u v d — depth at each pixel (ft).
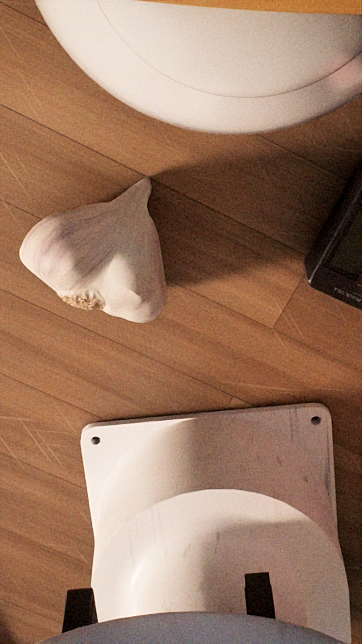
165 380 2.020
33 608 2.199
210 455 1.911
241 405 2.041
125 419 2.048
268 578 0.639
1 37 1.792
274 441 2.000
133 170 1.876
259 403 2.040
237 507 1.831
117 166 1.873
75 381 2.018
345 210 1.829
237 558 1.781
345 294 1.874
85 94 1.828
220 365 2.011
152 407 2.040
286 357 2.007
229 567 1.758
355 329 1.989
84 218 1.776
